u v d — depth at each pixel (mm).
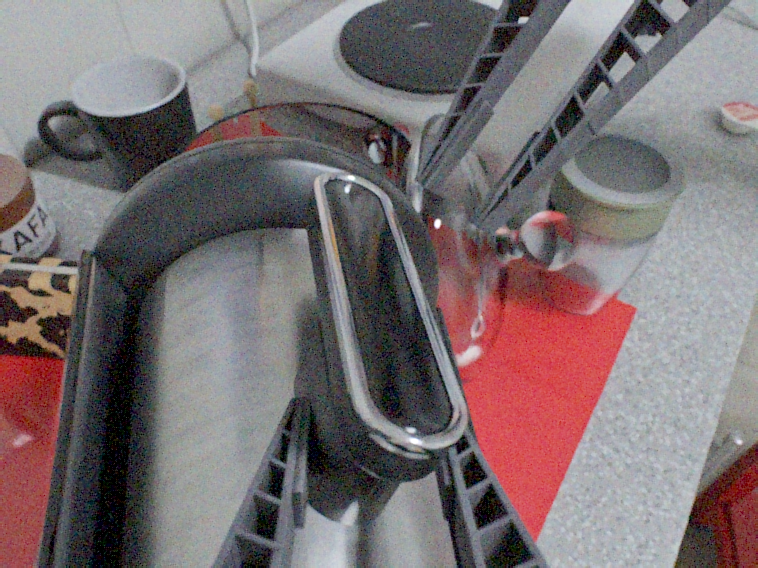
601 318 457
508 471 378
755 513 1116
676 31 156
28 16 519
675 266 493
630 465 382
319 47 578
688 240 513
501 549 107
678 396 415
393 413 112
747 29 754
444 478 117
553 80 540
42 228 478
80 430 161
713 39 738
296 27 758
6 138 546
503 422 400
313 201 167
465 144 187
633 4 162
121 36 602
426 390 120
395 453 110
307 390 145
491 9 608
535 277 484
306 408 140
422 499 153
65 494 146
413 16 598
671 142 603
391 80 521
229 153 203
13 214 445
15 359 432
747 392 1451
